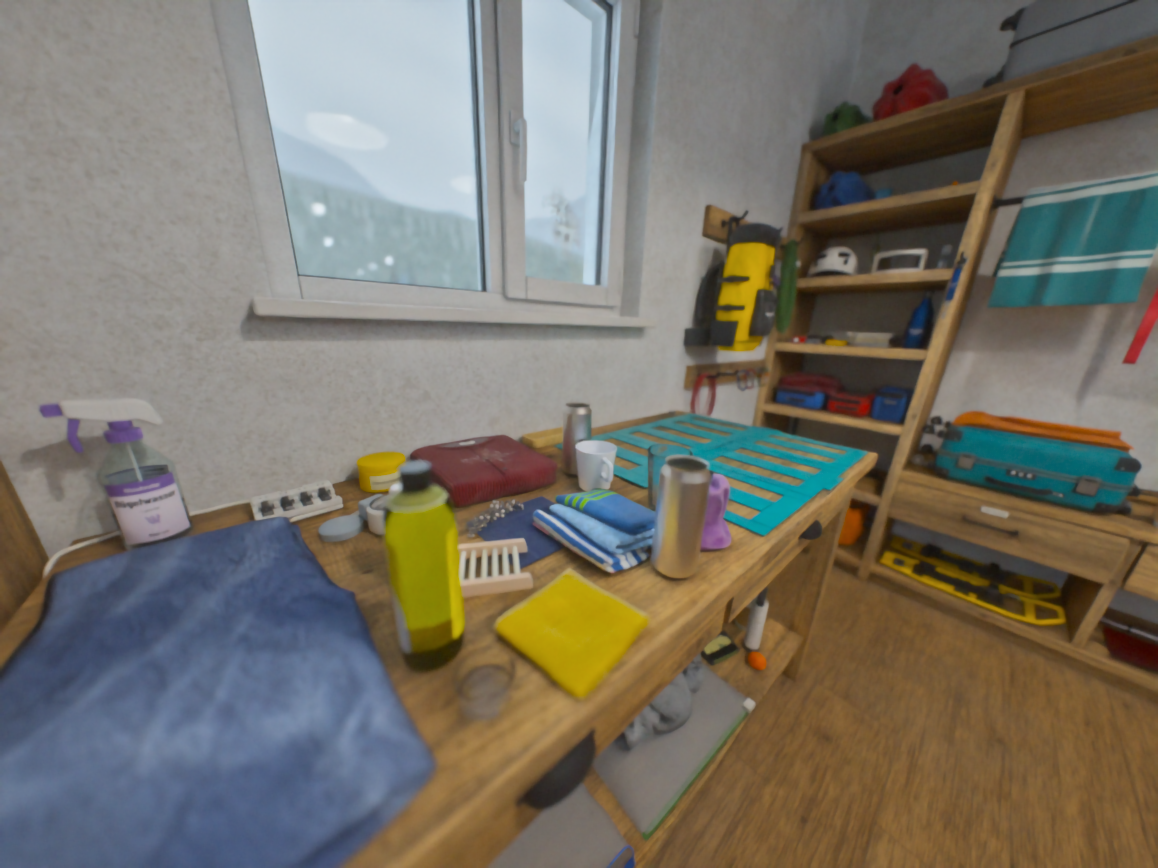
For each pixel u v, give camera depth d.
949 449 1.521
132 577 0.442
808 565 1.195
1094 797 0.997
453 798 0.266
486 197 0.921
